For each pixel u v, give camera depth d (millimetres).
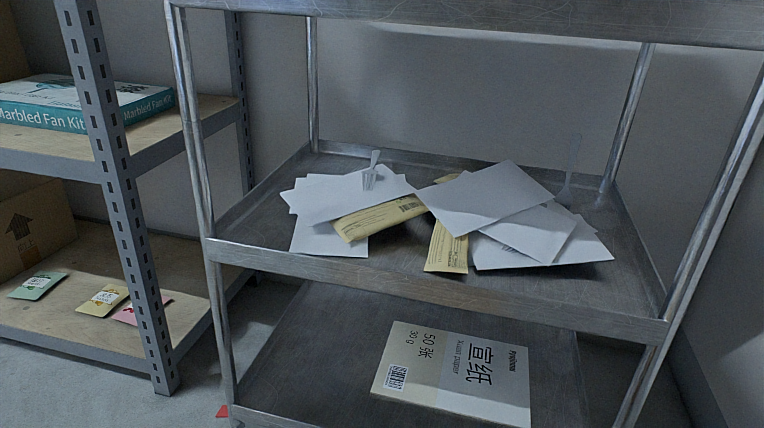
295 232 739
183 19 549
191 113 596
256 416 843
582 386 918
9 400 1016
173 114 1026
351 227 729
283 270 672
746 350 883
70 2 664
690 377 1072
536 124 1027
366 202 780
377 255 714
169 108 1058
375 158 910
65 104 910
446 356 1003
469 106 1045
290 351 1004
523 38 957
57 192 1303
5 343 1159
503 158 1079
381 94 1082
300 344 1023
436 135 1093
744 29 415
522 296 594
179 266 1298
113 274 1255
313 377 945
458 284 610
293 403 889
